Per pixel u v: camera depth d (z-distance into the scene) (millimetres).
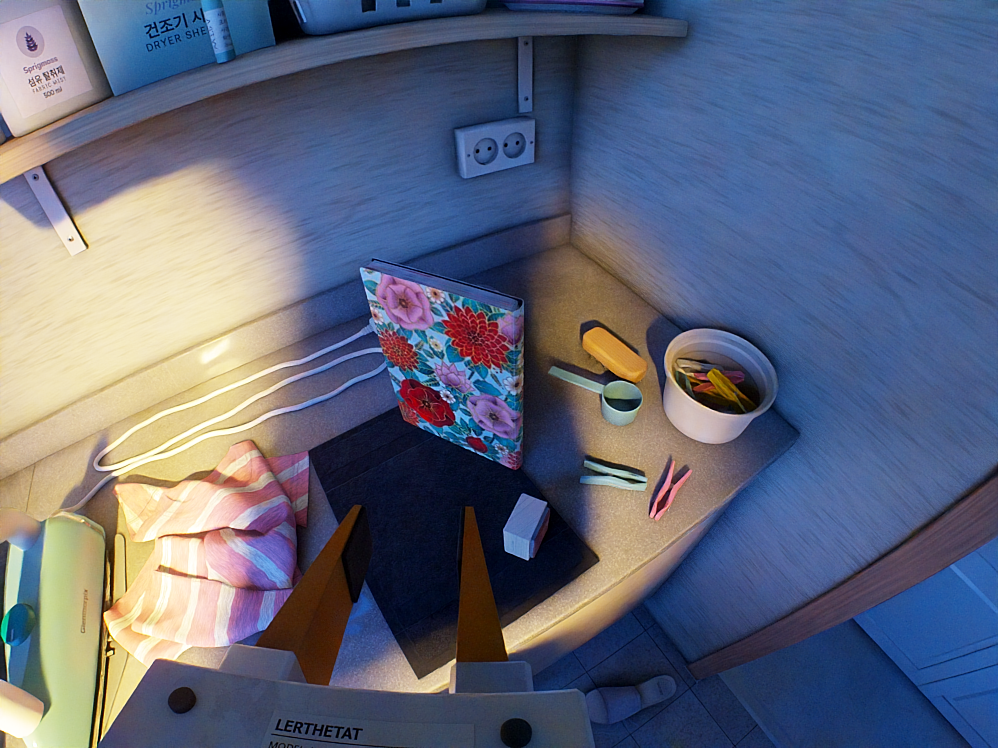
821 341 430
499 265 746
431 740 69
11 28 167
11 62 178
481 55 506
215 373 582
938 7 196
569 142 667
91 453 489
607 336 570
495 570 399
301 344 628
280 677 89
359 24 289
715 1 353
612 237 688
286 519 409
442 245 678
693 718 914
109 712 278
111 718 276
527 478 468
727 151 439
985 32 179
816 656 976
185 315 518
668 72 452
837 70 291
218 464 484
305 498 454
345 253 599
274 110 427
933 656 792
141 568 386
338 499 451
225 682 75
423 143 553
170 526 405
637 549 412
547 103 601
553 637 600
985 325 263
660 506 443
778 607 633
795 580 580
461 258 696
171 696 67
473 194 646
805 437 493
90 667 286
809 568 547
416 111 518
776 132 376
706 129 449
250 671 89
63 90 214
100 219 384
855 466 435
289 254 553
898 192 294
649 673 1008
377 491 458
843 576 491
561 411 533
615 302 674
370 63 448
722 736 872
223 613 344
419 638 355
